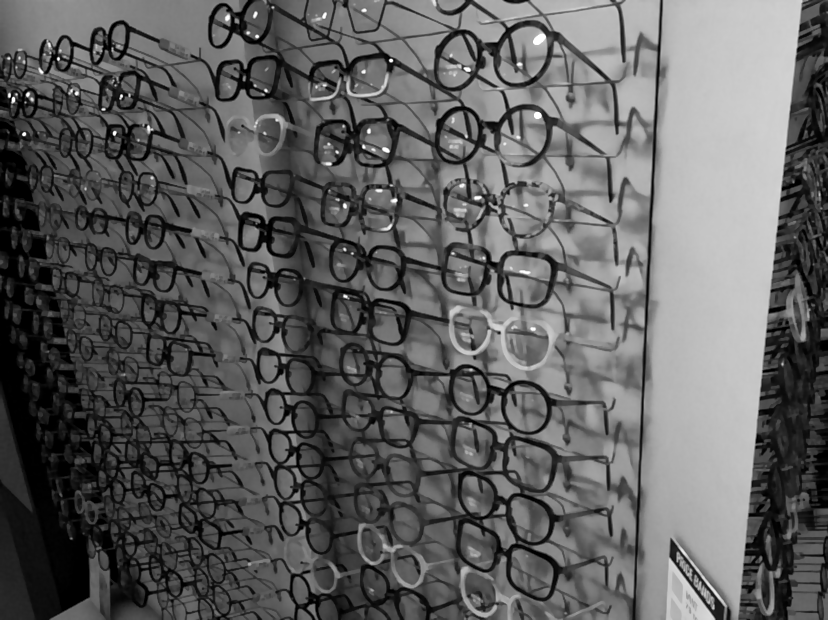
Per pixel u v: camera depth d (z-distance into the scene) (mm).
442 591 1055
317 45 853
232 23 813
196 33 1013
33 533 1942
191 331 1285
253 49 954
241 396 1094
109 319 1200
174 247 1242
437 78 622
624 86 648
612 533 779
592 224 657
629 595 806
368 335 940
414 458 895
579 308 747
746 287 518
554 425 815
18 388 1766
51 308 1791
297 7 929
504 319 825
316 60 931
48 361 1669
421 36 739
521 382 662
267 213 1015
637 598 795
